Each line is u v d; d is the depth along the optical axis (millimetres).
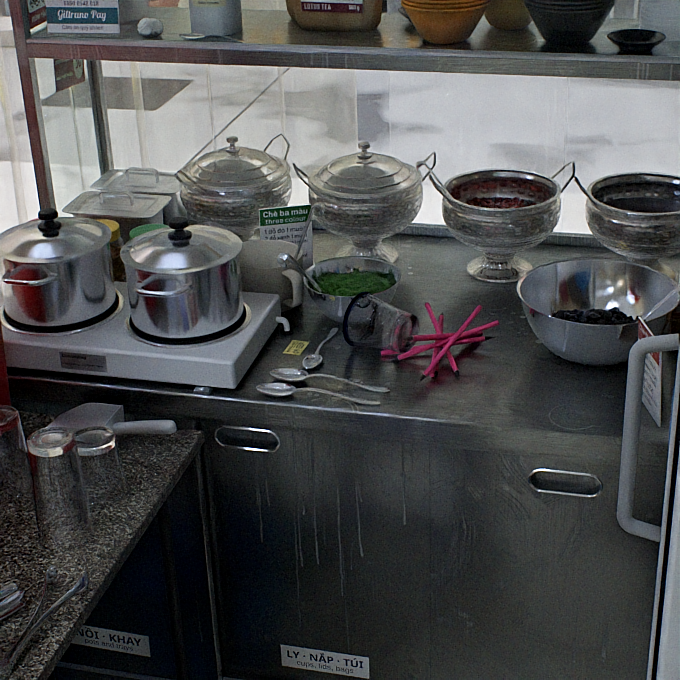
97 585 1571
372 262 2133
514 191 2269
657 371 1723
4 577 1591
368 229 2184
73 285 1930
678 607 996
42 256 1912
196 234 1922
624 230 2069
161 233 1935
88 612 1544
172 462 1813
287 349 1997
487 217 2098
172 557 1955
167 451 1839
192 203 2247
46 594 1545
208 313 1892
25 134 5598
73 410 1896
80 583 1542
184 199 2267
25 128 5674
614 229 2080
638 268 1995
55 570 1568
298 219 2211
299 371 1921
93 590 1562
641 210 2179
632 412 1463
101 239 1966
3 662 1429
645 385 1789
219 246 1908
